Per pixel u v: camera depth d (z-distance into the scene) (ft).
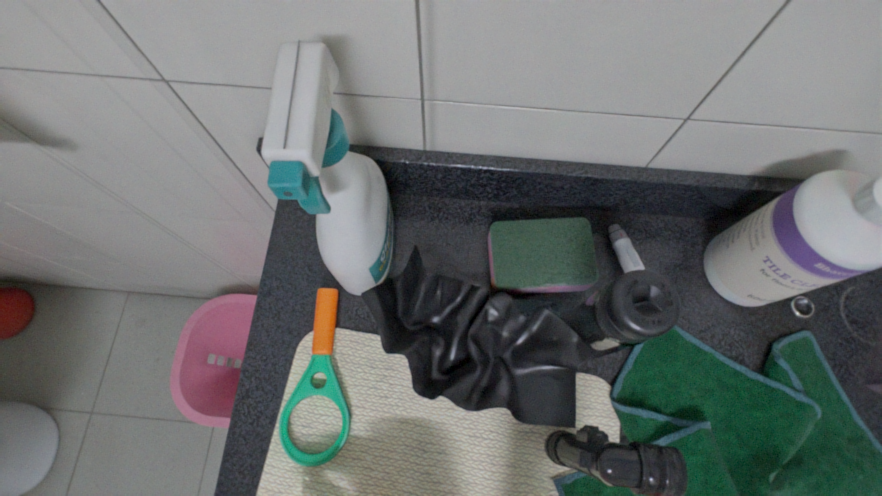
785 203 1.165
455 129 1.282
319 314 1.400
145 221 2.241
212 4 0.938
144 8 0.964
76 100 1.308
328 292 1.420
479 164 1.375
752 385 1.364
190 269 3.086
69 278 3.723
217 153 1.531
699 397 1.374
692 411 1.361
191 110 1.313
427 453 1.322
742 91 1.044
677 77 1.019
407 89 1.137
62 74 1.203
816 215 1.084
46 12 1.000
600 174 1.365
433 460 1.316
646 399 1.370
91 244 2.714
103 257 2.981
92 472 3.568
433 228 1.557
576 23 0.905
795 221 1.115
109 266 3.204
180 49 1.072
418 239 1.544
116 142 1.520
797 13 0.842
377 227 1.210
